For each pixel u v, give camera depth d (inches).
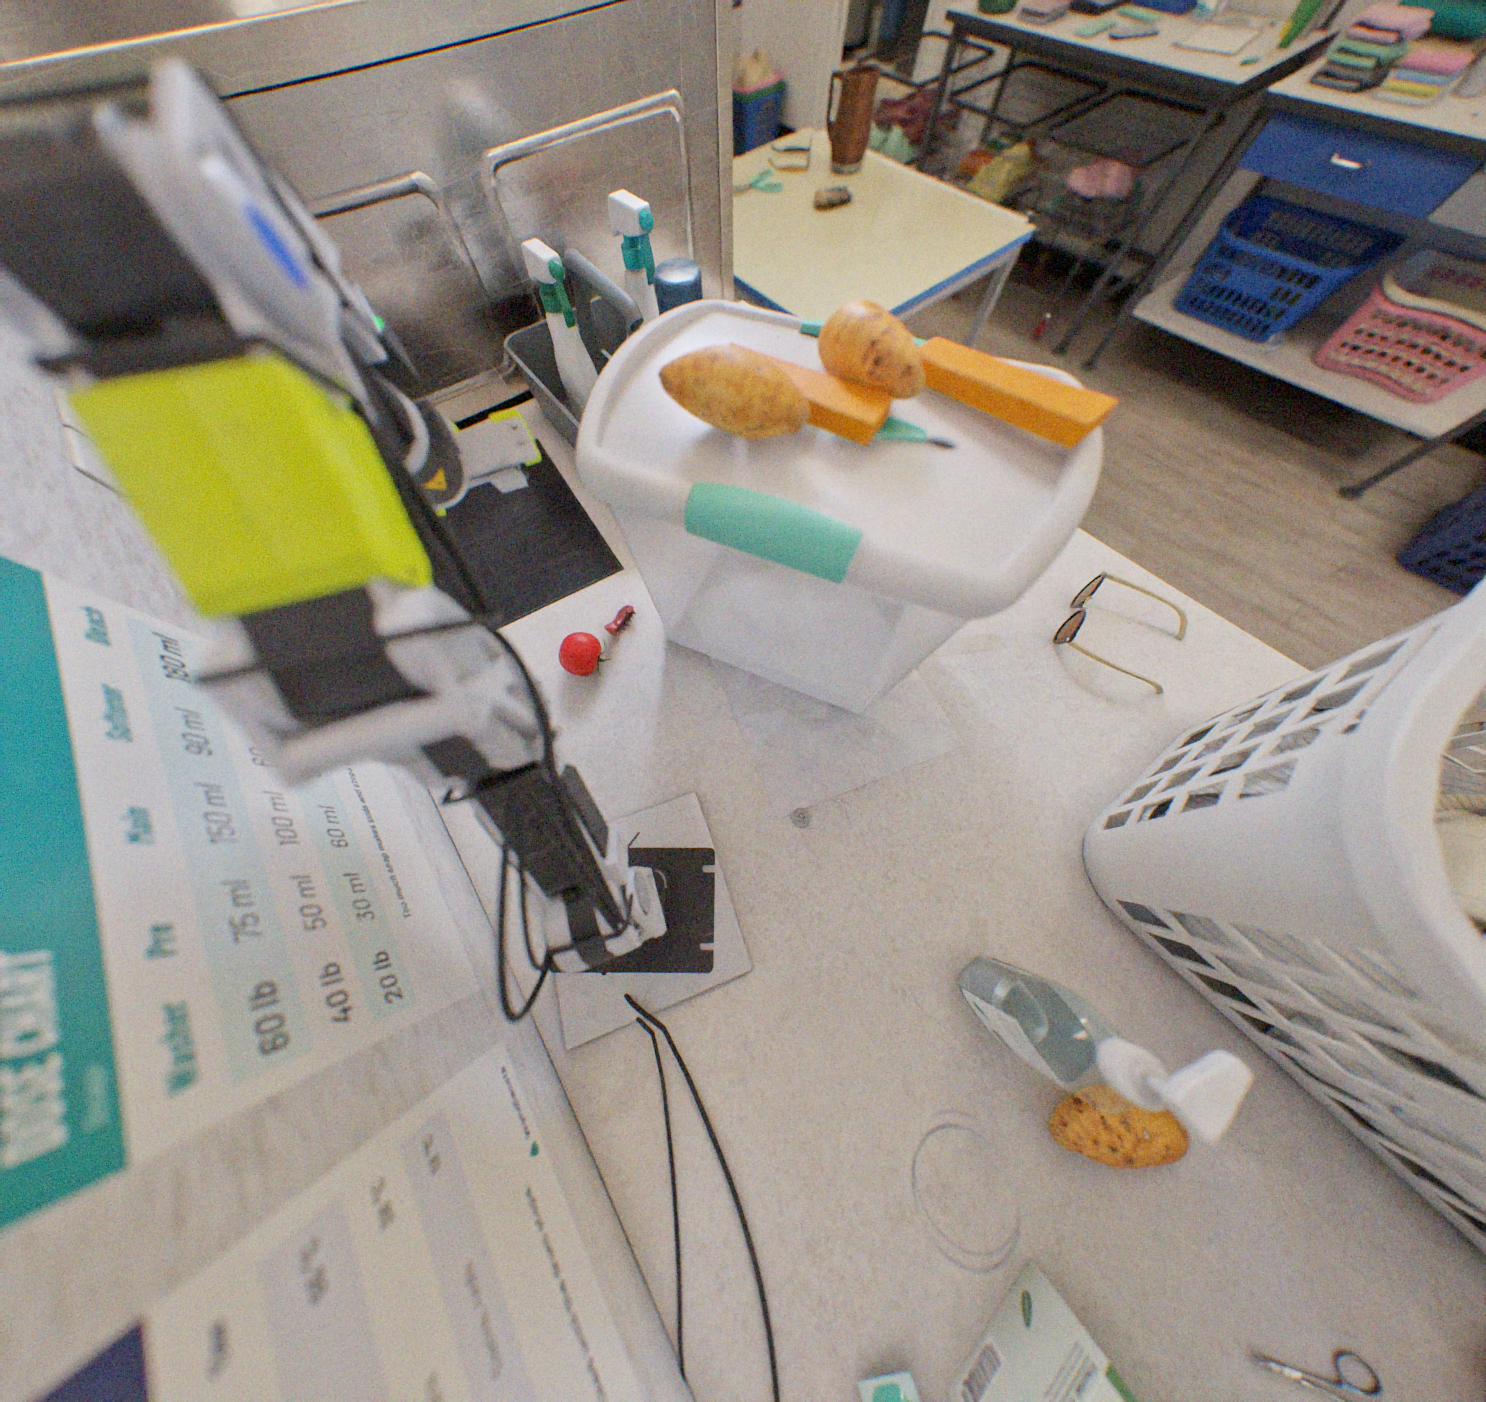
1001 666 22.32
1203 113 81.28
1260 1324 13.58
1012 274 110.70
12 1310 5.58
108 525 14.56
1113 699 21.43
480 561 26.05
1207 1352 13.38
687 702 21.97
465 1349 9.09
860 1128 15.30
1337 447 83.44
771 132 138.51
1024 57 95.86
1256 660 22.06
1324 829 10.30
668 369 11.40
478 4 20.24
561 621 24.20
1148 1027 16.30
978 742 20.72
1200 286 81.74
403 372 11.11
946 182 99.31
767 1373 13.31
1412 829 8.69
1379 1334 13.51
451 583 8.24
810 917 17.88
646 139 26.55
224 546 5.86
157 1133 7.30
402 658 6.26
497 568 25.80
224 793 11.81
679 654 23.14
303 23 18.27
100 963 7.93
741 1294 13.90
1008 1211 14.49
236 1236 7.38
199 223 5.32
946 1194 14.65
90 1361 5.79
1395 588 71.06
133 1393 5.91
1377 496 78.52
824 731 21.11
